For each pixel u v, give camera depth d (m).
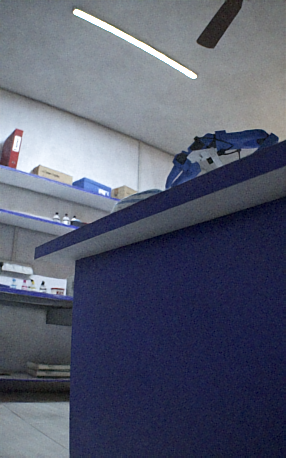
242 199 0.530
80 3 2.087
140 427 0.644
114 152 3.659
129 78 2.904
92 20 2.202
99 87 3.028
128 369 0.715
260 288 0.512
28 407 1.995
